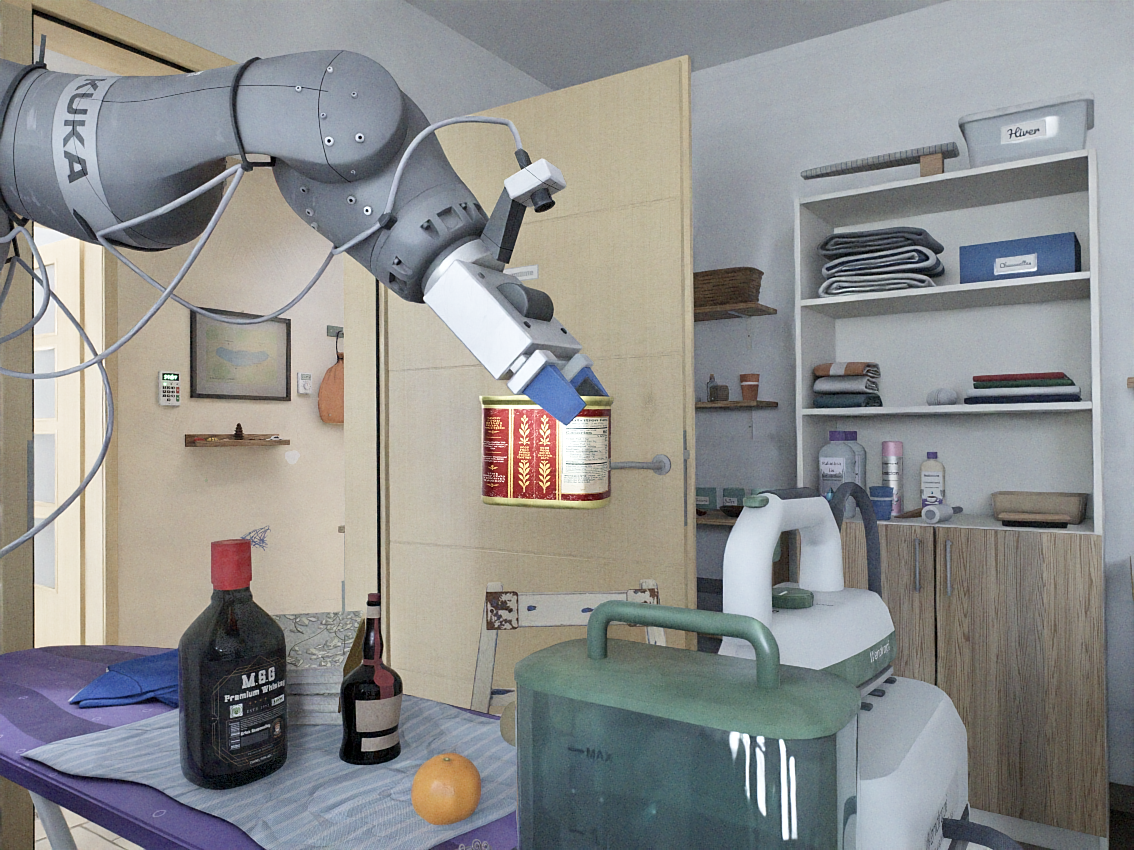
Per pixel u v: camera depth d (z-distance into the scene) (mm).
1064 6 2501
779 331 2997
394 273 624
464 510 2348
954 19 2673
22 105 614
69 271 3739
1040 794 2165
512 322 578
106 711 980
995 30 2606
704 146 3167
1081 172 2269
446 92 2812
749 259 3063
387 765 809
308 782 771
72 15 1792
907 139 2753
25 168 617
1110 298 2432
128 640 3655
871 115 2818
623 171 2080
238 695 754
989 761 2233
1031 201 2525
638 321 2055
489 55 3008
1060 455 2479
